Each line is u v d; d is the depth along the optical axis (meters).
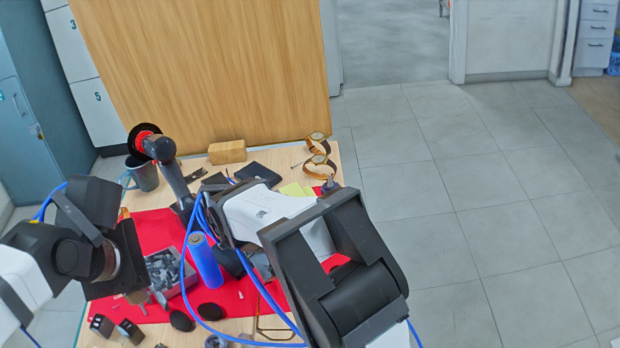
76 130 2.725
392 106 3.078
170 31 0.950
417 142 2.715
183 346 0.757
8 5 1.889
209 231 0.616
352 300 0.357
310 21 0.967
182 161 1.231
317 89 1.118
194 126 1.179
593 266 1.778
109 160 2.959
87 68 2.505
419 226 2.165
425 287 1.870
